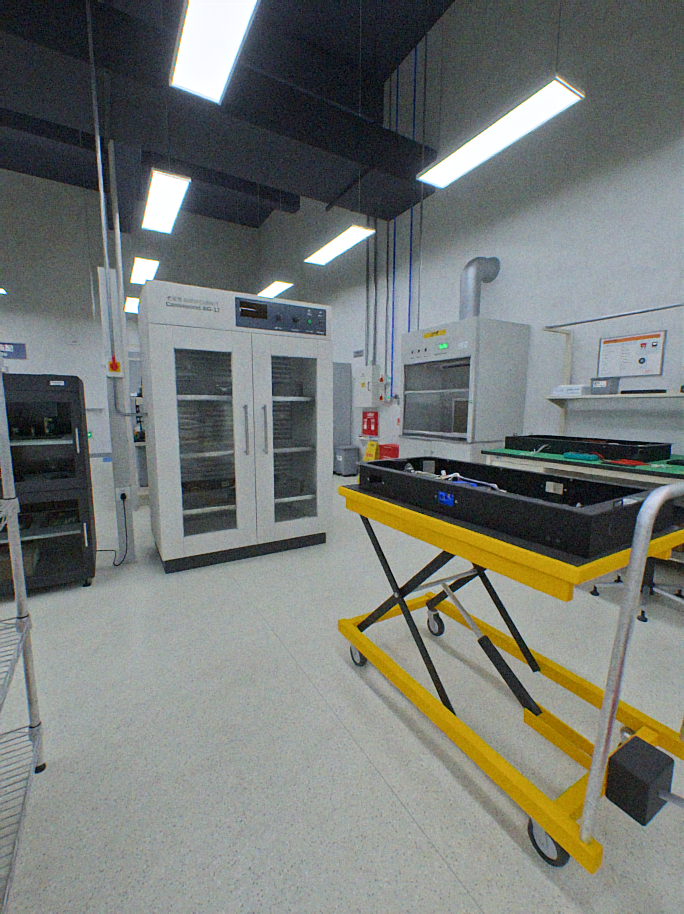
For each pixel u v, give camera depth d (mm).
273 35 4537
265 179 4394
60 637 1918
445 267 4596
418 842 1021
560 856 938
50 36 2794
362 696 1533
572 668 1701
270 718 1424
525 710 1241
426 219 4806
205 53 2141
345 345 6584
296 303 2820
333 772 1215
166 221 4095
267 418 2789
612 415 3183
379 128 4182
